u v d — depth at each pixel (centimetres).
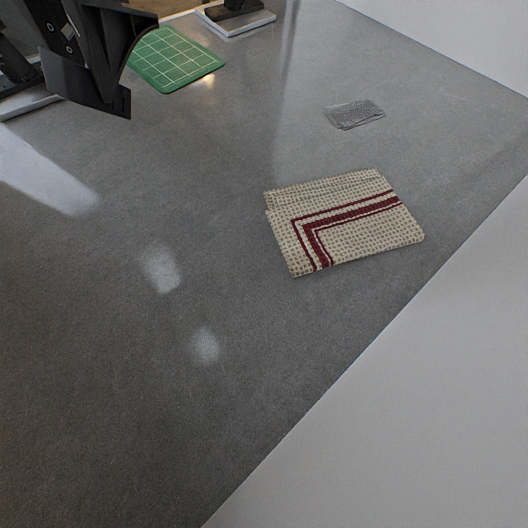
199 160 35.5
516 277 17.8
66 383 22.5
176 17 55.5
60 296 26.1
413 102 43.0
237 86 44.0
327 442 16.8
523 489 8.3
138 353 23.7
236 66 46.9
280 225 29.7
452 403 12.8
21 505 18.7
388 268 28.4
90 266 27.7
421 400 14.3
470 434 10.9
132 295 26.3
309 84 44.8
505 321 15.0
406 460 11.9
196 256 28.6
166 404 21.9
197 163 35.3
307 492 14.4
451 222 31.5
